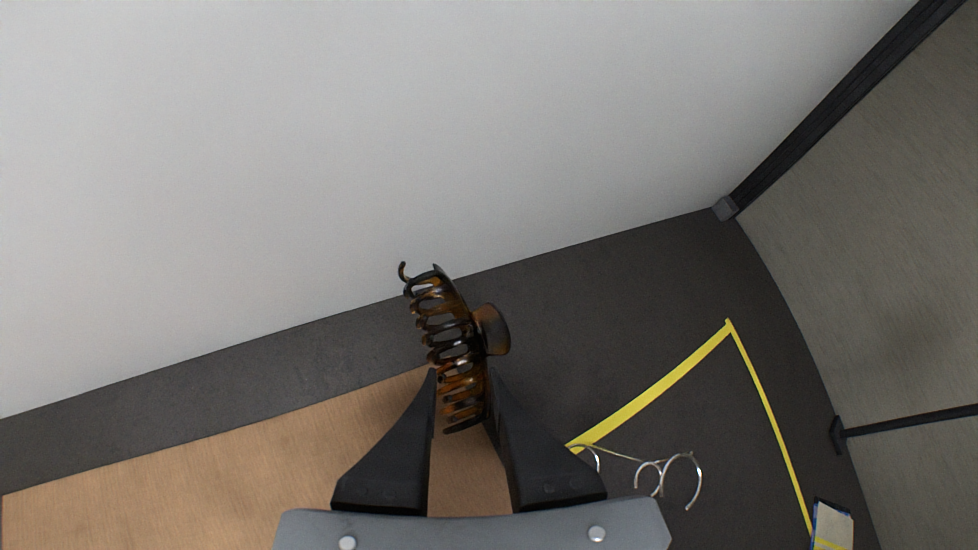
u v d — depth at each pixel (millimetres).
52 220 63
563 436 273
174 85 66
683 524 246
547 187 243
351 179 154
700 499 262
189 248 129
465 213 229
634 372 321
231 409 212
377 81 112
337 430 228
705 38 141
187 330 183
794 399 364
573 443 271
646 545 73
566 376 302
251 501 179
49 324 92
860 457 476
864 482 453
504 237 289
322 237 182
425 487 116
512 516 90
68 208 66
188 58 62
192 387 207
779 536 247
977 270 229
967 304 250
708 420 312
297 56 85
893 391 407
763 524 254
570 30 120
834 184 504
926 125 265
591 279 365
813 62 191
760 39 149
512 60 127
